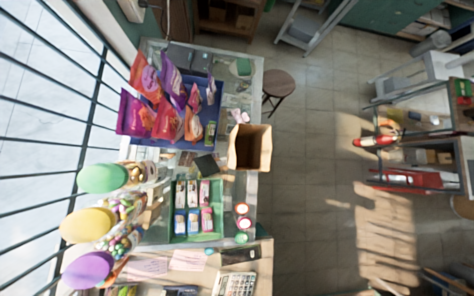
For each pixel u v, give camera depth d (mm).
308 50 1758
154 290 512
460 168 1150
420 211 1919
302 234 1585
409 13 1821
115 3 428
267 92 1006
